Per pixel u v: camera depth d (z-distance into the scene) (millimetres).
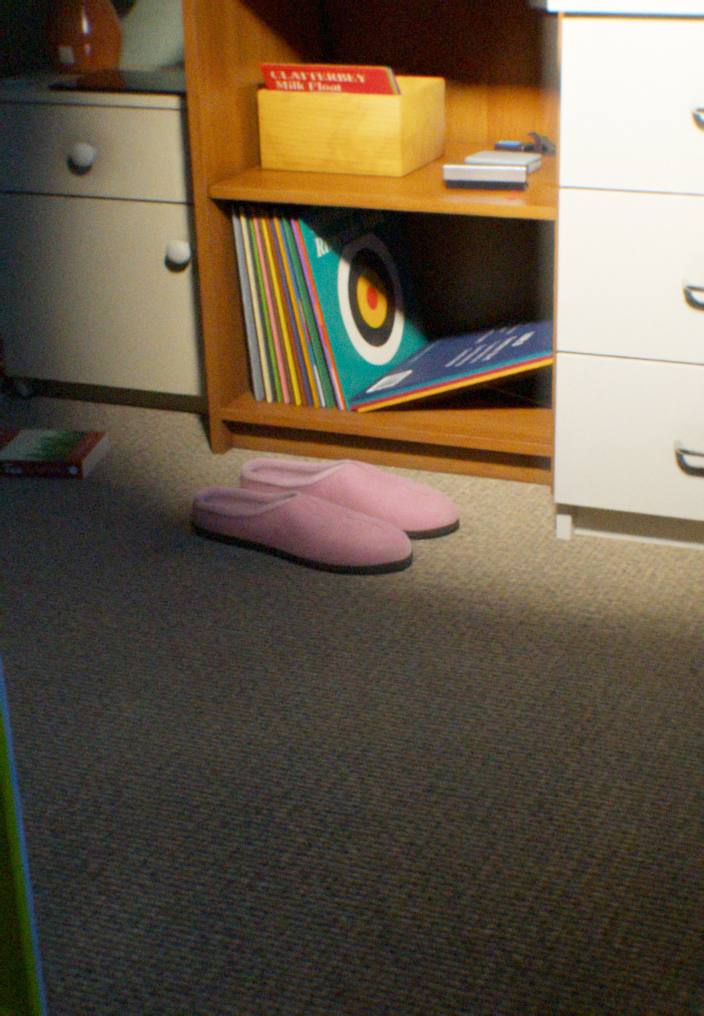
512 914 1541
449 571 2218
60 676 1978
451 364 2555
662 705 1883
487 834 1659
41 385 2899
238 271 2587
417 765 1780
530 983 1452
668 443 2176
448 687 1932
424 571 2220
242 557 2273
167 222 2629
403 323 2754
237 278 2587
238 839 1661
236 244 2532
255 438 2630
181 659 2009
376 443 2556
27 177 2688
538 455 2467
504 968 1471
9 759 619
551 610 2106
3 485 2531
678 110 2008
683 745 1804
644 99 2018
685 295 2092
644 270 2099
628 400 2173
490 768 1771
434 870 1606
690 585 2163
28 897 644
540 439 2445
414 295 2798
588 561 2236
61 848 1654
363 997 1440
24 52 2989
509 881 1587
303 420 2552
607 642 2024
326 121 2499
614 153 2056
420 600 2141
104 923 1543
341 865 1617
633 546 2277
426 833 1663
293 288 2532
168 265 2658
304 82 2485
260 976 1468
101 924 1541
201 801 1725
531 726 1848
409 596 2152
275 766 1784
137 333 2727
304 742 1828
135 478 2545
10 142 2674
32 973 652
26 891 642
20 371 2839
